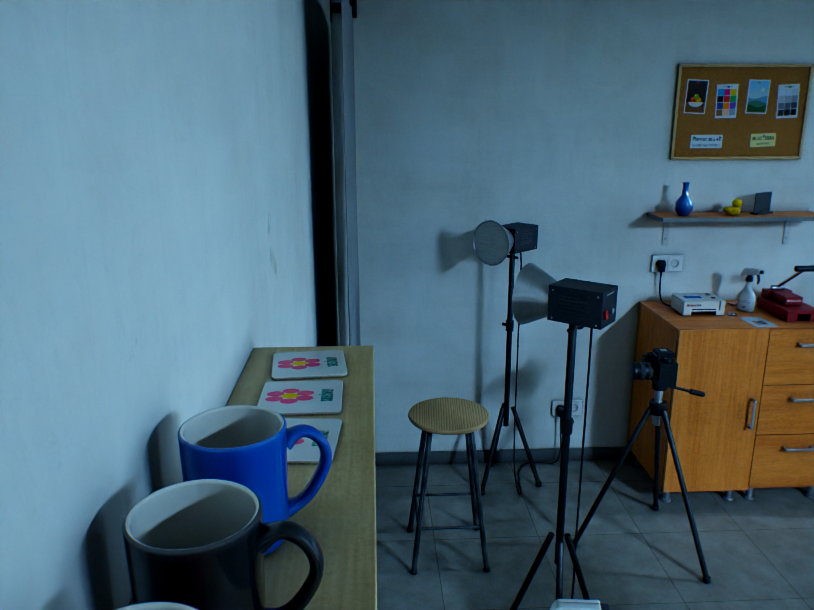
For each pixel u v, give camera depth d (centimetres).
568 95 325.6
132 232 50.9
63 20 39.9
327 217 271.3
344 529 57.5
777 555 295.0
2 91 33.2
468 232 340.0
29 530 35.2
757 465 326.2
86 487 42.1
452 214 337.3
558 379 362.3
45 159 37.5
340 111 322.3
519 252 317.3
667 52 322.9
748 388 315.8
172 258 60.9
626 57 322.5
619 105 328.0
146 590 39.9
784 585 276.5
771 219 325.3
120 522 47.6
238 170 91.6
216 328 77.5
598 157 333.8
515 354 357.6
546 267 346.5
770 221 346.2
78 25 41.9
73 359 40.6
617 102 327.6
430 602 267.2
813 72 328.6
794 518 321.4
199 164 70.9
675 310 336.8
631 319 355.8
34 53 36.4
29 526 35.2
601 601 267.7
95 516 43.4
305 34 189.7
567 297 212.0
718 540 305.2
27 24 35.7
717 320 321.0
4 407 33.0
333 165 319.1
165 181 59.2
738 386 315.3
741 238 347.7
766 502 334.4
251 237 100.7
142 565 39.4
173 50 62.1
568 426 226.3
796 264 352.7
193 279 67.9
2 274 32.9
